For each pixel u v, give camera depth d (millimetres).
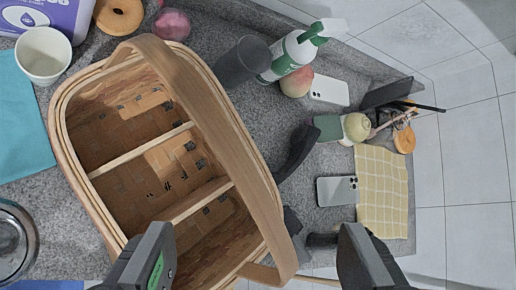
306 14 709
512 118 781
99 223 371
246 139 508
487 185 820
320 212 764
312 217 748
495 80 830
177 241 561
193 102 305
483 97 857
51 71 484
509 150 780
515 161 763
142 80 522
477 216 832
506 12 625
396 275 90
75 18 426
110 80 446
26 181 447
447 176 930
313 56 610
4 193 426
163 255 104
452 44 778
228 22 706
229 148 312
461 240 861
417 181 1017
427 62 888
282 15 703
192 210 467
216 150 304
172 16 549
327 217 775
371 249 97
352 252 101
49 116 357
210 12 673
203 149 594
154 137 569
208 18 678
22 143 448
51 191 466
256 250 485
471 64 872
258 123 706
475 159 860
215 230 594
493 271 769
